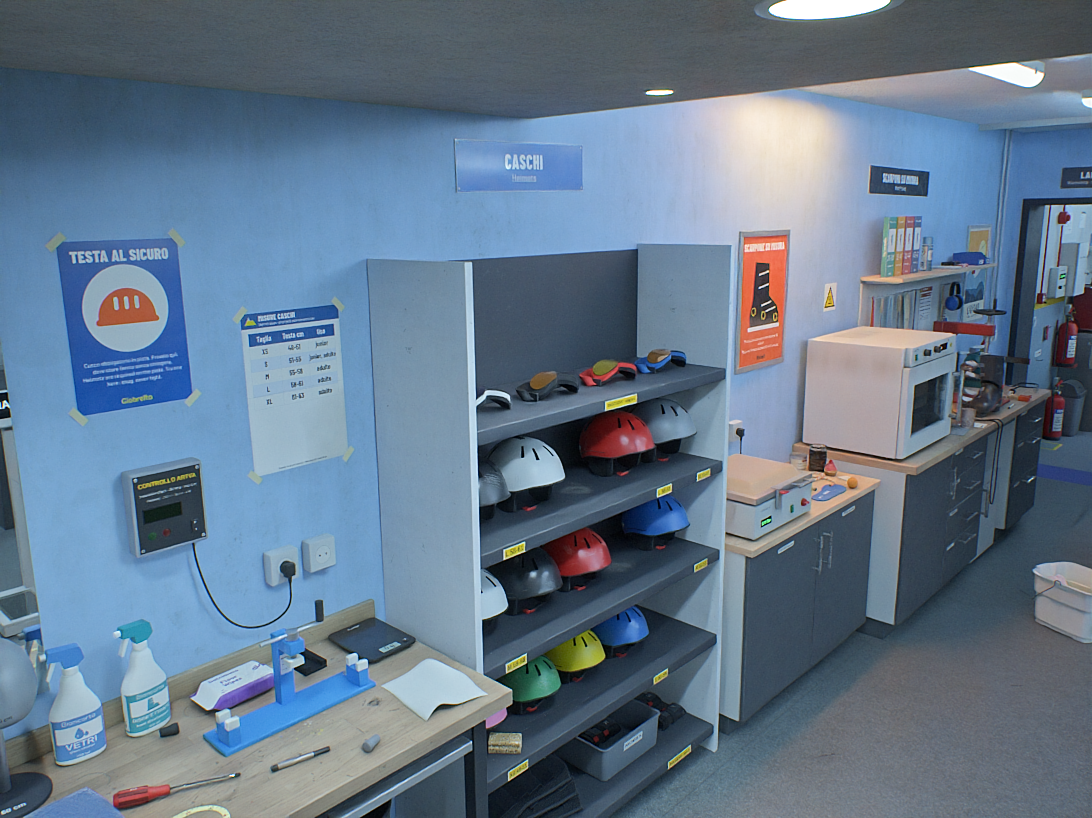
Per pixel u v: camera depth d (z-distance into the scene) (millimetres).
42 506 1958
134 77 1942
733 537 3513
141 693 2057
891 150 5002
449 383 2322
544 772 2982
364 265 2495
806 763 3433
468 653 2449
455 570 2431
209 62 1763
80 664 2064
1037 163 6686
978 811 3143
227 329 2220
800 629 3835
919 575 4471
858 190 4758
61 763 1961
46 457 1950
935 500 4496
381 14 1357
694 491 3382
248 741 2034
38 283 1893
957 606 4764
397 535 2602
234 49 1629
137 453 2096
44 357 1921
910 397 4173
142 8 1302
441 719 2129
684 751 3344
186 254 2119
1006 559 5388
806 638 3894
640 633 3173
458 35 1524
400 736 2062
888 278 4810
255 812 1806
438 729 2088
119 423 2056
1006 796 3221
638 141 3320
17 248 1855
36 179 1864
